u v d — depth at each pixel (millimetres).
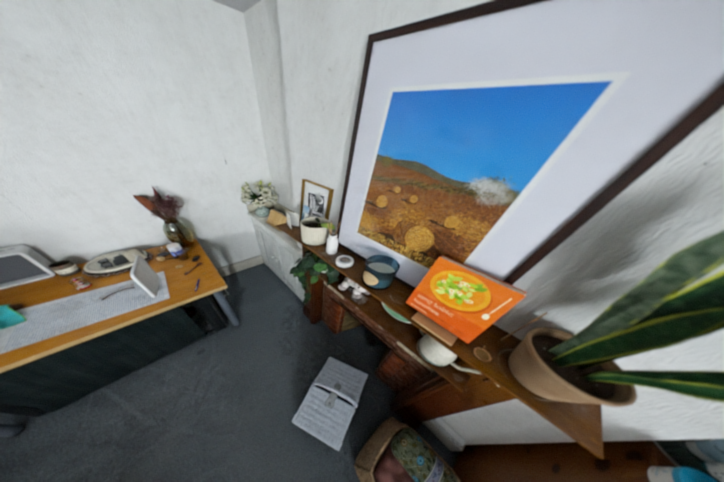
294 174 1071
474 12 355
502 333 584
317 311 1615
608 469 527
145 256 1372
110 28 928
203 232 1771
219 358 1439
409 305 650
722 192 276
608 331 351
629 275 370
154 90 1120
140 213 1408
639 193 324
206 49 1151
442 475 800
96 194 1217
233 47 1215
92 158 1123
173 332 1323
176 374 1329
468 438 966
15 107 897
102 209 1273
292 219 1065
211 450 1040
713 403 363
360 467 934
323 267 963
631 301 317
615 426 492
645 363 405
